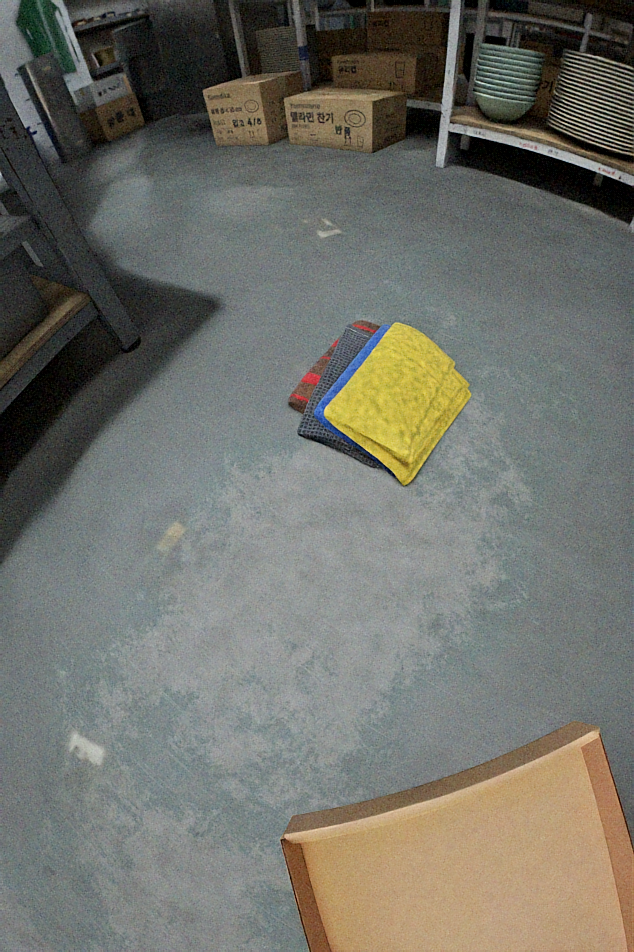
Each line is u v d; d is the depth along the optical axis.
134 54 1.511
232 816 0.260
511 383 0.470
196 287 0.647
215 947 0.186
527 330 0.519
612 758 0.242
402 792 0.259
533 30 1.880
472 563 0.363
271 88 0.964
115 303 0.498
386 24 0.934
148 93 1.775
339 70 0.984
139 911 0.203
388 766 0.276
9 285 0.362
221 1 0.873
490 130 0.718
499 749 0.270
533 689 0.292
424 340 0.454
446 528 0.384
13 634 0.358
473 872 0.211
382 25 0.945
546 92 0.724
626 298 0.554
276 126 1.096
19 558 0.409
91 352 0.593
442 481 0.411
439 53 0.957
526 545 0.364
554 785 0.240
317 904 0.210
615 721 0.259
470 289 0.576
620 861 0.175
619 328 0.514
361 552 0.382
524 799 0.239
